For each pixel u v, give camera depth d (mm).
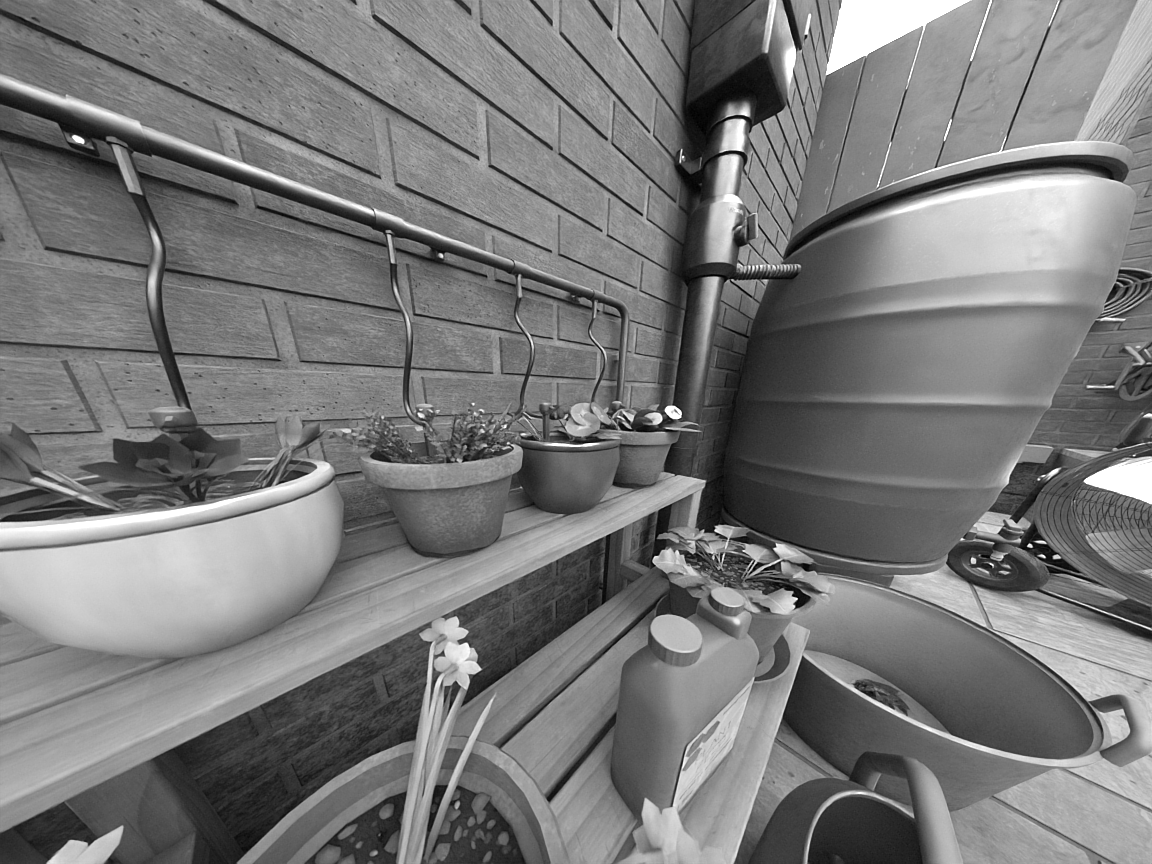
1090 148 452
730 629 236
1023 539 1109
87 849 118
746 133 522
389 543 287
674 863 119
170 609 136
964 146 824
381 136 280
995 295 491
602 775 277
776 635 353
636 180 506
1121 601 901
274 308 261
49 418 202
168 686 146
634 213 526
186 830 245
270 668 157
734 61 467
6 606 118
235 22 213
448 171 320
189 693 143
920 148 871
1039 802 475
